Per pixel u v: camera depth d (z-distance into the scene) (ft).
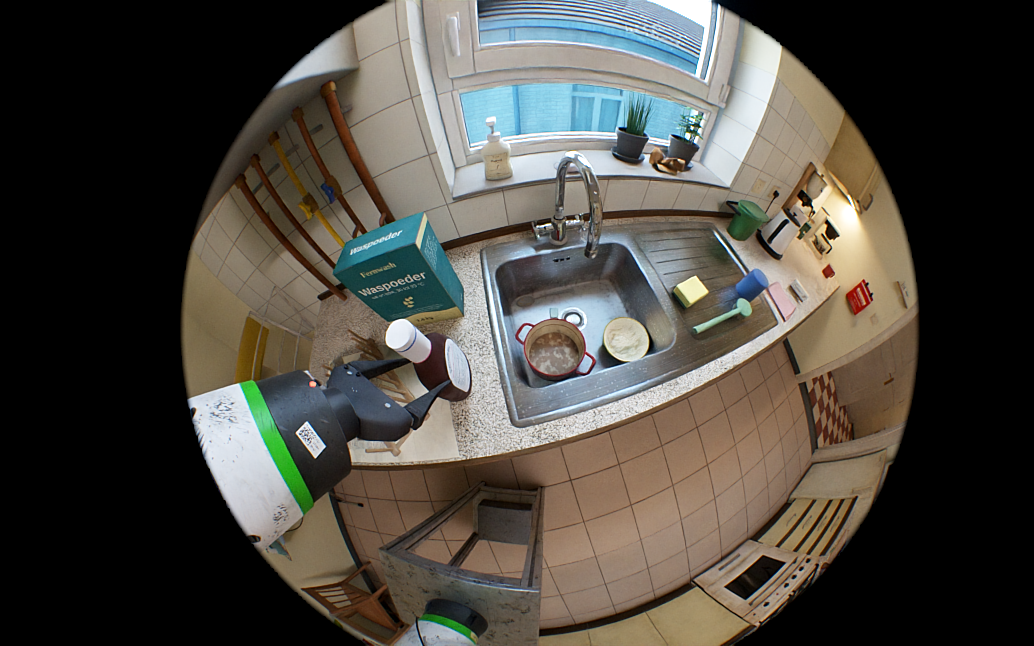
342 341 1.552
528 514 2.632
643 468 3.592
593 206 1.018
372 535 2.508
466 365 1.367
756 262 2.043
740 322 1.673
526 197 1.745
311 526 1.372
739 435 3.687
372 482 3.195
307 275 1.406
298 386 0.270
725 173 1.822
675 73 0.919
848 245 1.555
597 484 3.496
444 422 1.321
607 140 1.850
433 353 0.952
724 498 3.051
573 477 3.569
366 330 1.604
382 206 1.132
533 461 3.705
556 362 2.066
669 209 2.191
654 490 3.369
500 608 0.620
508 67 0.904
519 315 2.294
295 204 0.773
